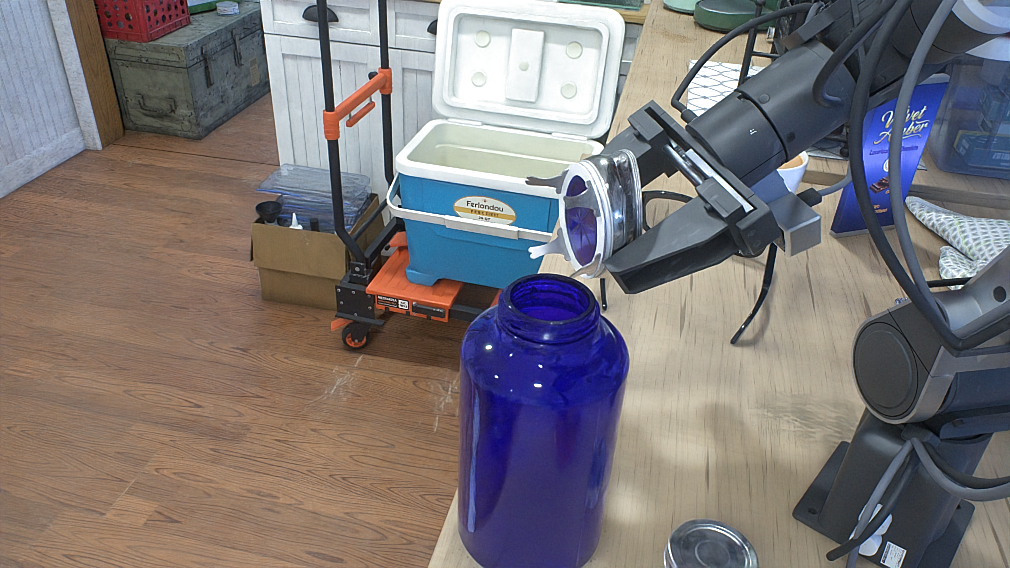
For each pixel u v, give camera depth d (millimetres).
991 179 971
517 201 1746
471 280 1911
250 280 2323
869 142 770
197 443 1767
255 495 1650
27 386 1899
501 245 1817
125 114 3164
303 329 2135
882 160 789
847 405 606
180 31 3120
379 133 2252
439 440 1807
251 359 2020
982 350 386
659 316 695
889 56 463
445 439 1810
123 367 1973
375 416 1864
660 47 1382
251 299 2242
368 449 1774
